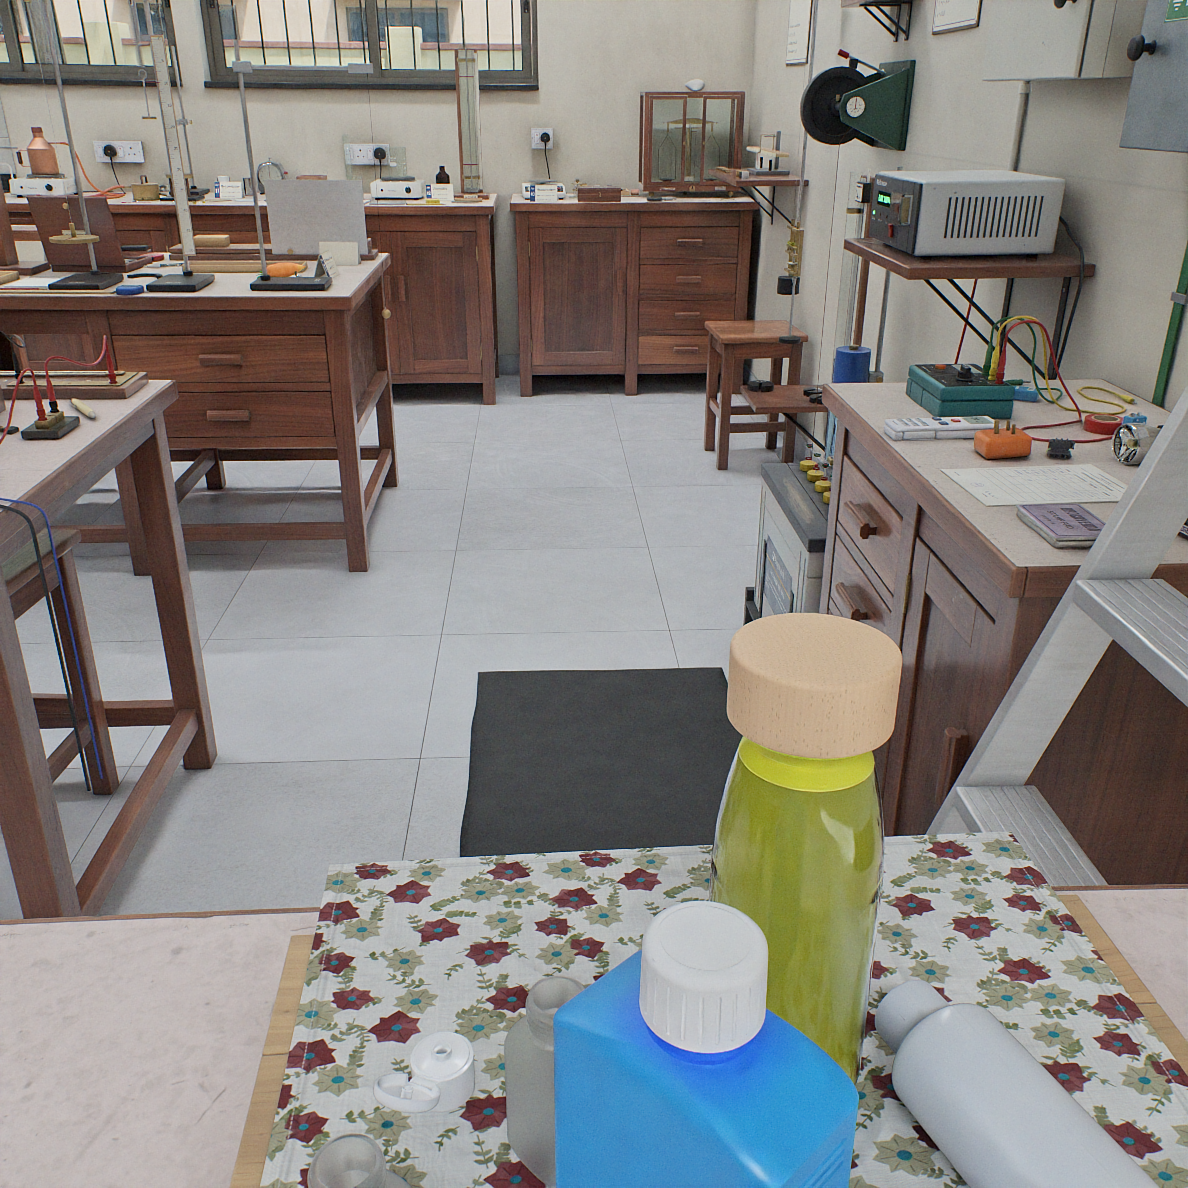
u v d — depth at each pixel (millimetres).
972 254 2094
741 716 394
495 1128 448
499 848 2086
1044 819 1057
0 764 1518
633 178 5342
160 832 2140
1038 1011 506
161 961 571
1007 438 1545
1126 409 1805
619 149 5288
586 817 2175
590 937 548
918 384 1842
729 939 292
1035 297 2280
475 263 4865
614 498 3924
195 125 5168
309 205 3538
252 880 2008
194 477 3725
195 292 3004
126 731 2480
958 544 1355
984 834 626
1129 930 593
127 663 2777
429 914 564
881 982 521
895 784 1705
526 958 535
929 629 1562
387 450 3952
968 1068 416
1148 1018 505
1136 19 1857
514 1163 434
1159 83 1636
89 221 3216
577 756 2377
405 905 570
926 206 2054
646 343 5188
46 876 1595
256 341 3025
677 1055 293
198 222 4752
